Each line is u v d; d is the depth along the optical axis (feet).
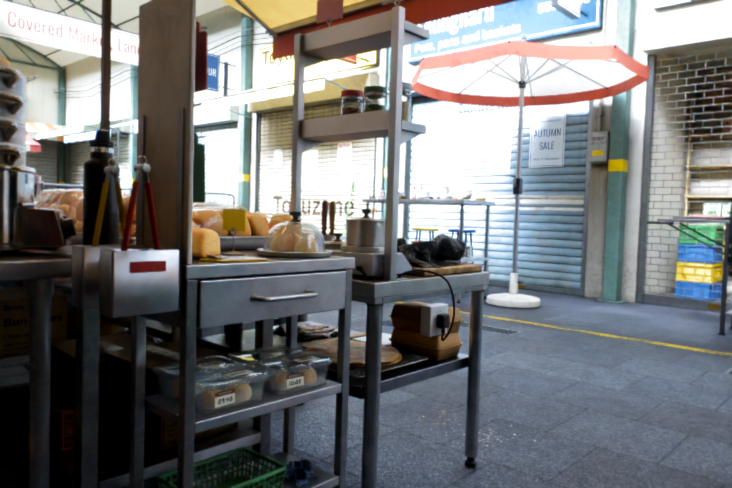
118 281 3.446
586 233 20.860
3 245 3.933
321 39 5.741
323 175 30.041
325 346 6.156
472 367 6.264
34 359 3.898
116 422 5.345
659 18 19.105
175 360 5.244
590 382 9.798
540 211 22.122
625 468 6.410
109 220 4.248
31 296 3.889
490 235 23.594
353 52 5.884
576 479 6.100
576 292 21.157
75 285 3.765
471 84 20.536
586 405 8.566
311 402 8.316
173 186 3.828
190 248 3.744
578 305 18.732
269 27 15.550
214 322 3.899
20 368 6.913
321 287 4.596
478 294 6.222
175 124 3.803
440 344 6.091
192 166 3.724
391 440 7.002
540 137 22.081
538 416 8.021
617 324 15.460
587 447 6.973
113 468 4.530
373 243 5.293
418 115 25.922
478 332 6.242
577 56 14.913
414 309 6.291
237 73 34.580
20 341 7.368
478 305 6.228
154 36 3.972
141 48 4.095
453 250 6.249
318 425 7.422
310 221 30.713
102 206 3.833
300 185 6.001
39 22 28.977
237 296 4.022
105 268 3.471
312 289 4.527
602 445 7.050
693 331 14.785
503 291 21.754
